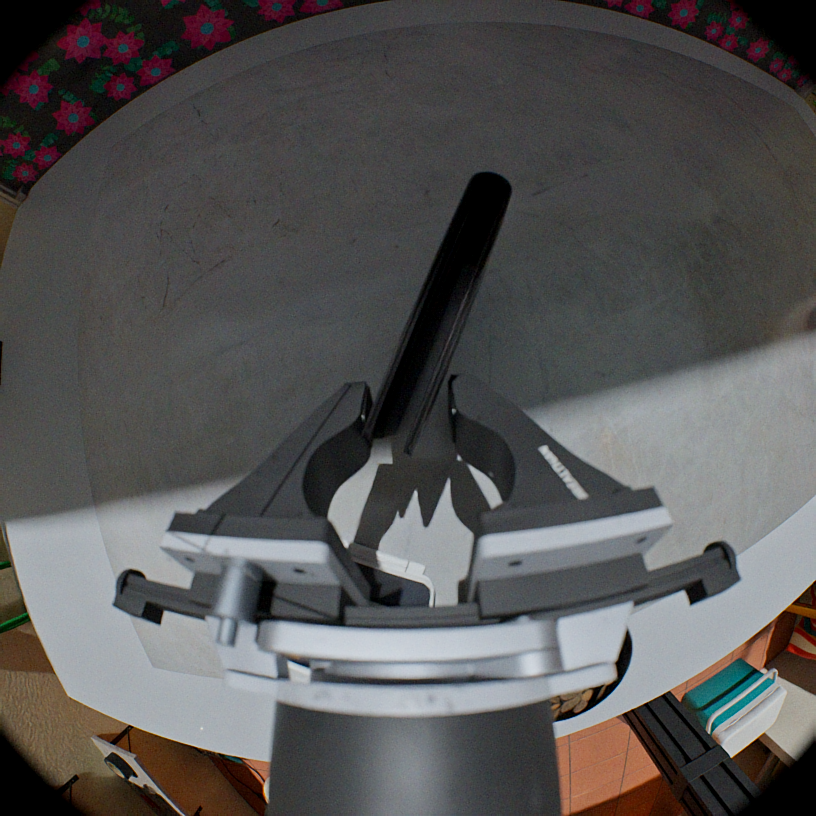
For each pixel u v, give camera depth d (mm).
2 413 210
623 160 182
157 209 201
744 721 506
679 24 178
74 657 191
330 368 185
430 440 180
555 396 178
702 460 170
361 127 193
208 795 755
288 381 186
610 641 54
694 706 749
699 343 173
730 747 480
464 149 188
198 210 197
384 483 180
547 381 178
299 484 85
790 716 430
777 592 159
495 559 57
